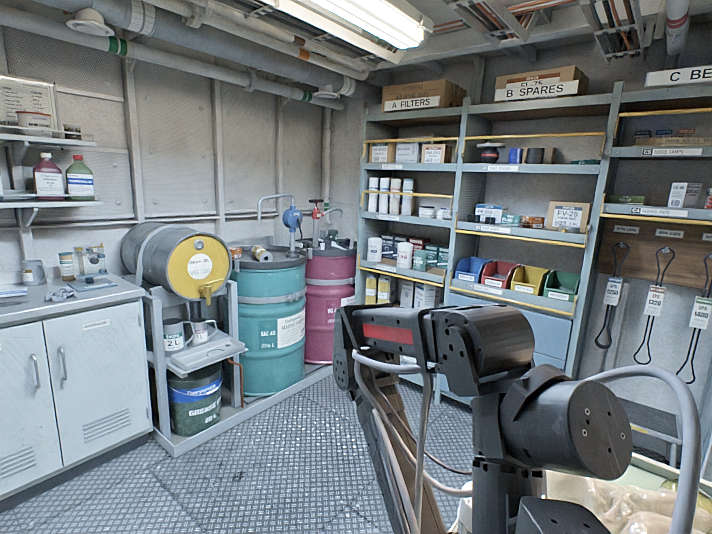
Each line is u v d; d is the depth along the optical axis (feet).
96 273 6.226
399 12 4.890
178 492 5.891
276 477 6.266
